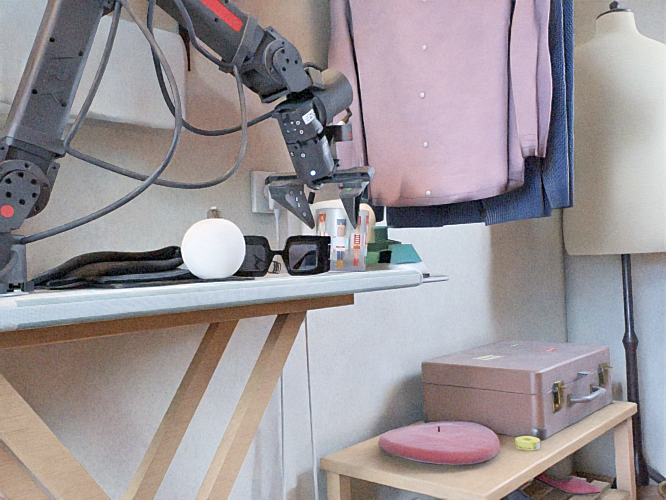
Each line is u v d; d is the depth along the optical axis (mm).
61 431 1005
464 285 1921
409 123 1332
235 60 849
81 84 933
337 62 1447
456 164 1257
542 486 1800
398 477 1263
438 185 1291
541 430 1452
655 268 2270
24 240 680
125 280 785
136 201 1118
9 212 660
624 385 2342
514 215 1287
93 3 733
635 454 2045
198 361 1017
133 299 643
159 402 1135
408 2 1333
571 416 1569
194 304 697
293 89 876
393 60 1350
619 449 1758
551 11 1244
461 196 1250
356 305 1545
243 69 876
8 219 660
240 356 1274
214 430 1220
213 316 803
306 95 913
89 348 1043
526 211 1270
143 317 731
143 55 1011
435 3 1291
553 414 1494
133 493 925
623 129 1973
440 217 1399
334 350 1480
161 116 1033
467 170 1238
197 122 1221
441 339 1815
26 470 964
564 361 1567
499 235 2097
